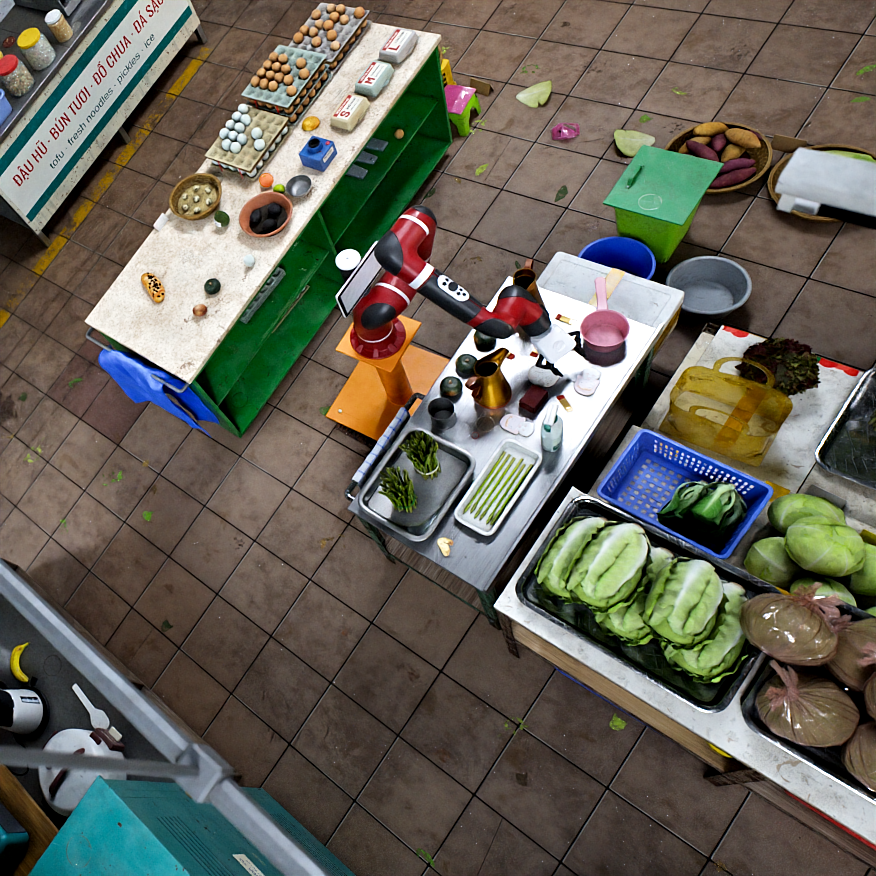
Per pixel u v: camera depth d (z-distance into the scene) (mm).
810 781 1933
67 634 1031
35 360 4875
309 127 3626
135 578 3955
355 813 3109
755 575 2332
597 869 2721
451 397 2874
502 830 2882
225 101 5093
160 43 5128
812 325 3120
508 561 2548
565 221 3748
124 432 4356
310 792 3210
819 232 3248
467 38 4452
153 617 3826
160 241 3768
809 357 2602
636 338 2679
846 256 3168
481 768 2989
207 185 3745
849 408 2574
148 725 932
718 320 3277
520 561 3052
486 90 4213
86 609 4004
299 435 3889
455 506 2709
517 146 4028
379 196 4156
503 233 3861
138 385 3935
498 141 4088
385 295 2925
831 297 3132
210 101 5154
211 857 2114
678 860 2641
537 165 3933
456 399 2862
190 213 3717
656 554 2181
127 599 3927
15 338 5031
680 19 3924
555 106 4028
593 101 3946
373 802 3098
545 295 2879
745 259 3330
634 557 2094
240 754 3389
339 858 3070
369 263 2870
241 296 3426
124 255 4916
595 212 3702
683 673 2127
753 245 3338
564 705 2958
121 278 3779
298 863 805
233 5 5451
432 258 3974
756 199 3410
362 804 3111
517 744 2971
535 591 2363
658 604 2020
